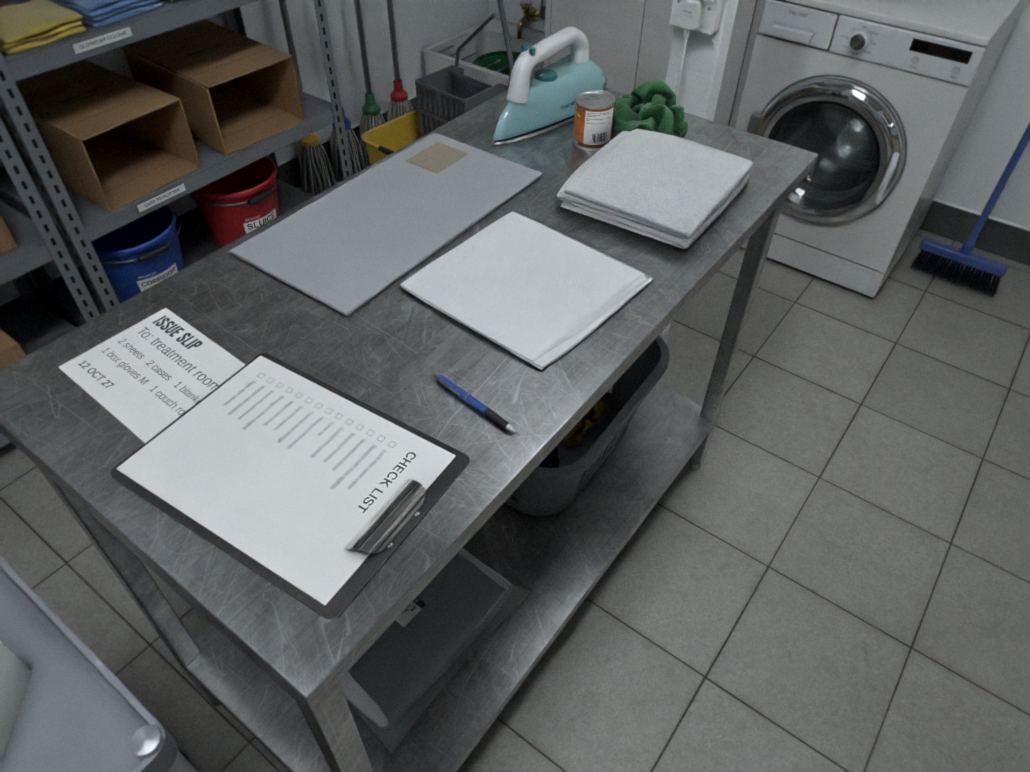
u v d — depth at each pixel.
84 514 1.016
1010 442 2.026
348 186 1.203
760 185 1.236
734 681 1.549
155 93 1.911
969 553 1.775
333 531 0.741
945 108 2.000
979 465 1.969
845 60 2.083
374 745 1.261
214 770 1.414
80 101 1.873
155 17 1.738
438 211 1.154
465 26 3.302
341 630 0.672
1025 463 1.974
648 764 1.431
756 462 1.965
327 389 0.882
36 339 2.122
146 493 0.772
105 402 0.866
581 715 1.495
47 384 0.887
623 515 1.601
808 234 2.452
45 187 1.706
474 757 1.436
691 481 1.917
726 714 1.500
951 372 2.219
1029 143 2.404
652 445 1.742
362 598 0.694
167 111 1.957
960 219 2.658
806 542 1.791
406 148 1.310
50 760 0.637
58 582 1.690
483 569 1.473
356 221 1.131
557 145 1.325
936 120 2.030
